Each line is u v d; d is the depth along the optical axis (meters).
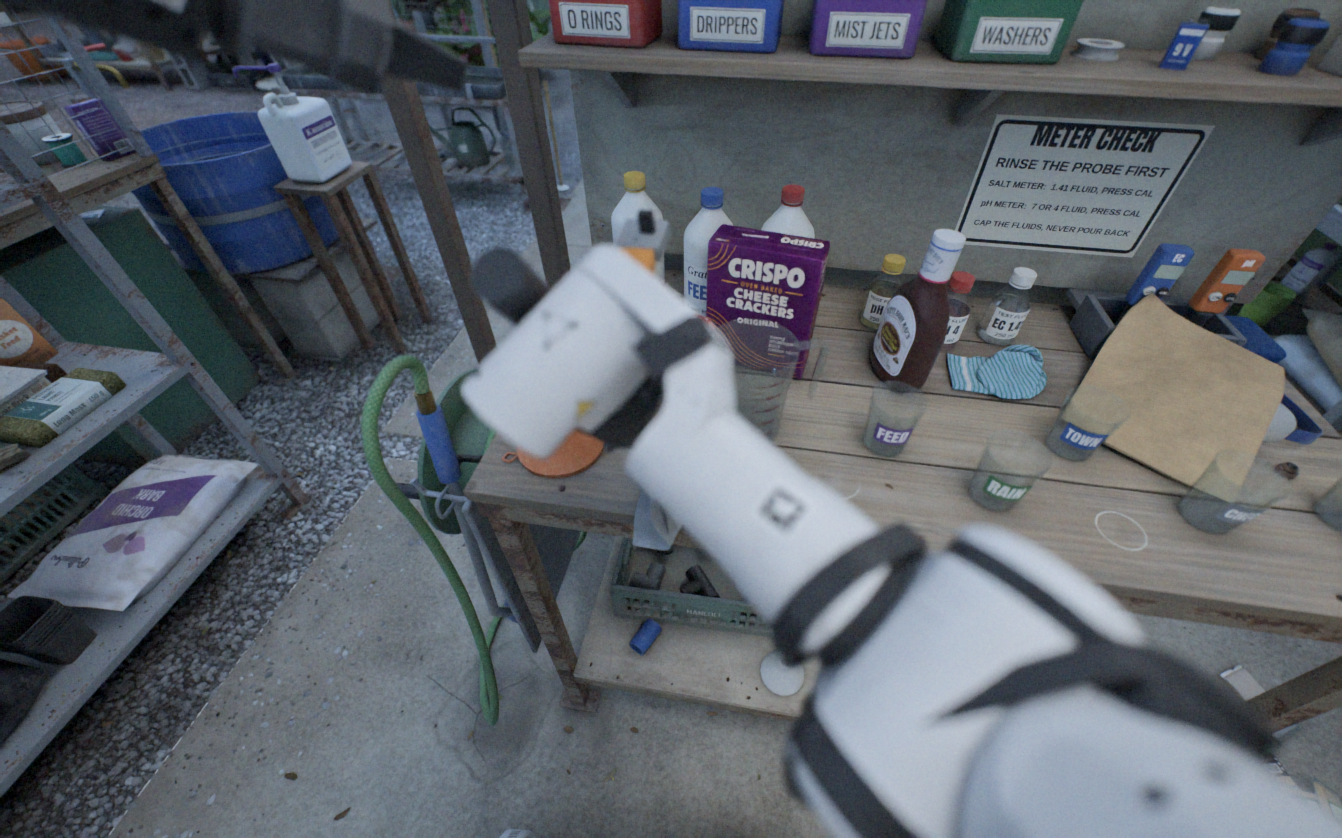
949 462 0.737
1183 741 0.153
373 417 0.627
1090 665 0.178
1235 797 0.131
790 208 0.822
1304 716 0.760
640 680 1.134
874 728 0.201
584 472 0.720
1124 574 0.617
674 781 1.190
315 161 1.772
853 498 0.692
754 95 0.850
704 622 1.194
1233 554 0.637
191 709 1.293
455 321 2.438
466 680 1.339
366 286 2.047
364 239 2.176
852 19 0.654
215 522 1.501
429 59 0.358
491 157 3.915
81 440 1.131
